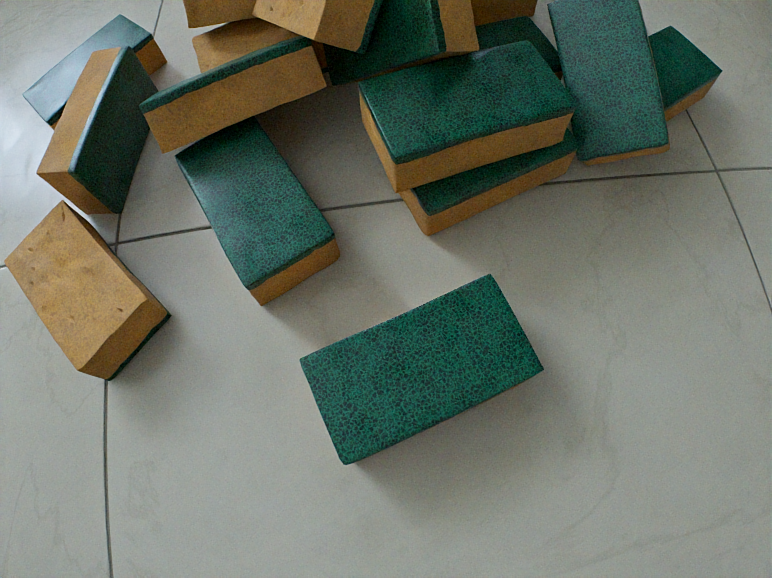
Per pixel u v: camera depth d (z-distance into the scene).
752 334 0.342
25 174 0.428
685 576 0.281
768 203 0.386
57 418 0.338
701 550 0.287
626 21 0.321
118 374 0.350
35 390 0.347
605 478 0.311
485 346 0.301
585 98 0.354
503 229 0.383
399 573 0.296
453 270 0.371
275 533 0.307
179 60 0.471
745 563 0.280
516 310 0.358
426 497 0.313
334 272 0.374
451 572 0.295
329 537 0.306
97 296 0.324
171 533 0.307
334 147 0.417
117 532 0.307
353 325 0.358
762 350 0.337
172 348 0.356
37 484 0.319
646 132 0.330
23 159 0.436
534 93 0.316
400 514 0.310
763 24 0.484
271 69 0.339
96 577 0.294
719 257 0.368
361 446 0.283
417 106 0.313
